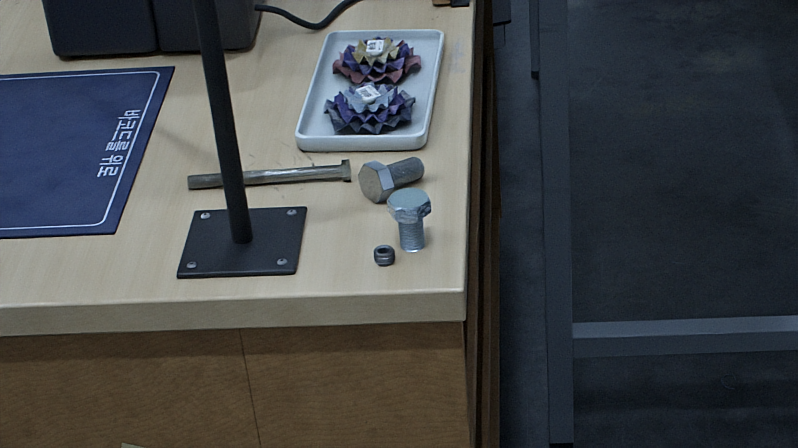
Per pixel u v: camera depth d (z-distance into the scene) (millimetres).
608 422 2388
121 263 1159
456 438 1218
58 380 1176
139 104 1350
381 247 1147
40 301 1124
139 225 1200
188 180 1233
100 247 1178
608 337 2198
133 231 1194
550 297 2152
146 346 1157
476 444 1781
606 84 3246
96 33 1407
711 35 3413
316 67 1365
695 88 3222
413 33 1419
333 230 1185
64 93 1373
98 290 1132
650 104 3172
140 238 1186
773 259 2721
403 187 1231
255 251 1157
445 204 1209
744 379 2460
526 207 2877
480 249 2094
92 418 1201
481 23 2016
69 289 1135
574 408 2417
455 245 1164
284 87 1371
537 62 3244
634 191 2910
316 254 1160
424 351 1163
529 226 2826
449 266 1142
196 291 1127
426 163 1259
